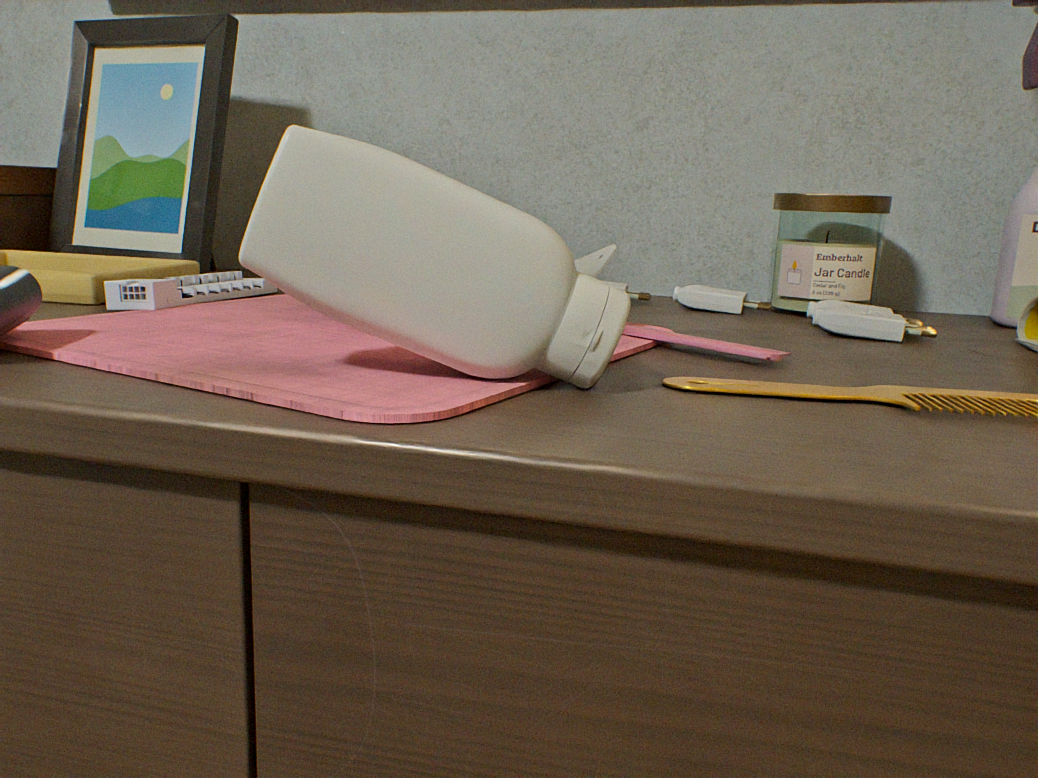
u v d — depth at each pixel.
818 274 0.603
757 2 0.672
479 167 0.754
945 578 0.257
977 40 0.640
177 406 0.314
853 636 0.267
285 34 0.775
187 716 0.342
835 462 0.275
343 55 0.765
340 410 0.302
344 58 0.766
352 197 0.326
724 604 0.276
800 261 0.609
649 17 0.694
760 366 0.429
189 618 0.332
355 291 0.334
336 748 0.326
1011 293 0.586
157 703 0.344
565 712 0.298
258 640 0.326
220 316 0.501
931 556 0.245
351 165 0.327
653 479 0.261
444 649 0.306
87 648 0.348
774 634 0.273
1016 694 0.258
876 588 0.262
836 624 0.268
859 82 0.665
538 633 0.295
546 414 0.321
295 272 0.331
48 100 0.851
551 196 0.743
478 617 0.300
